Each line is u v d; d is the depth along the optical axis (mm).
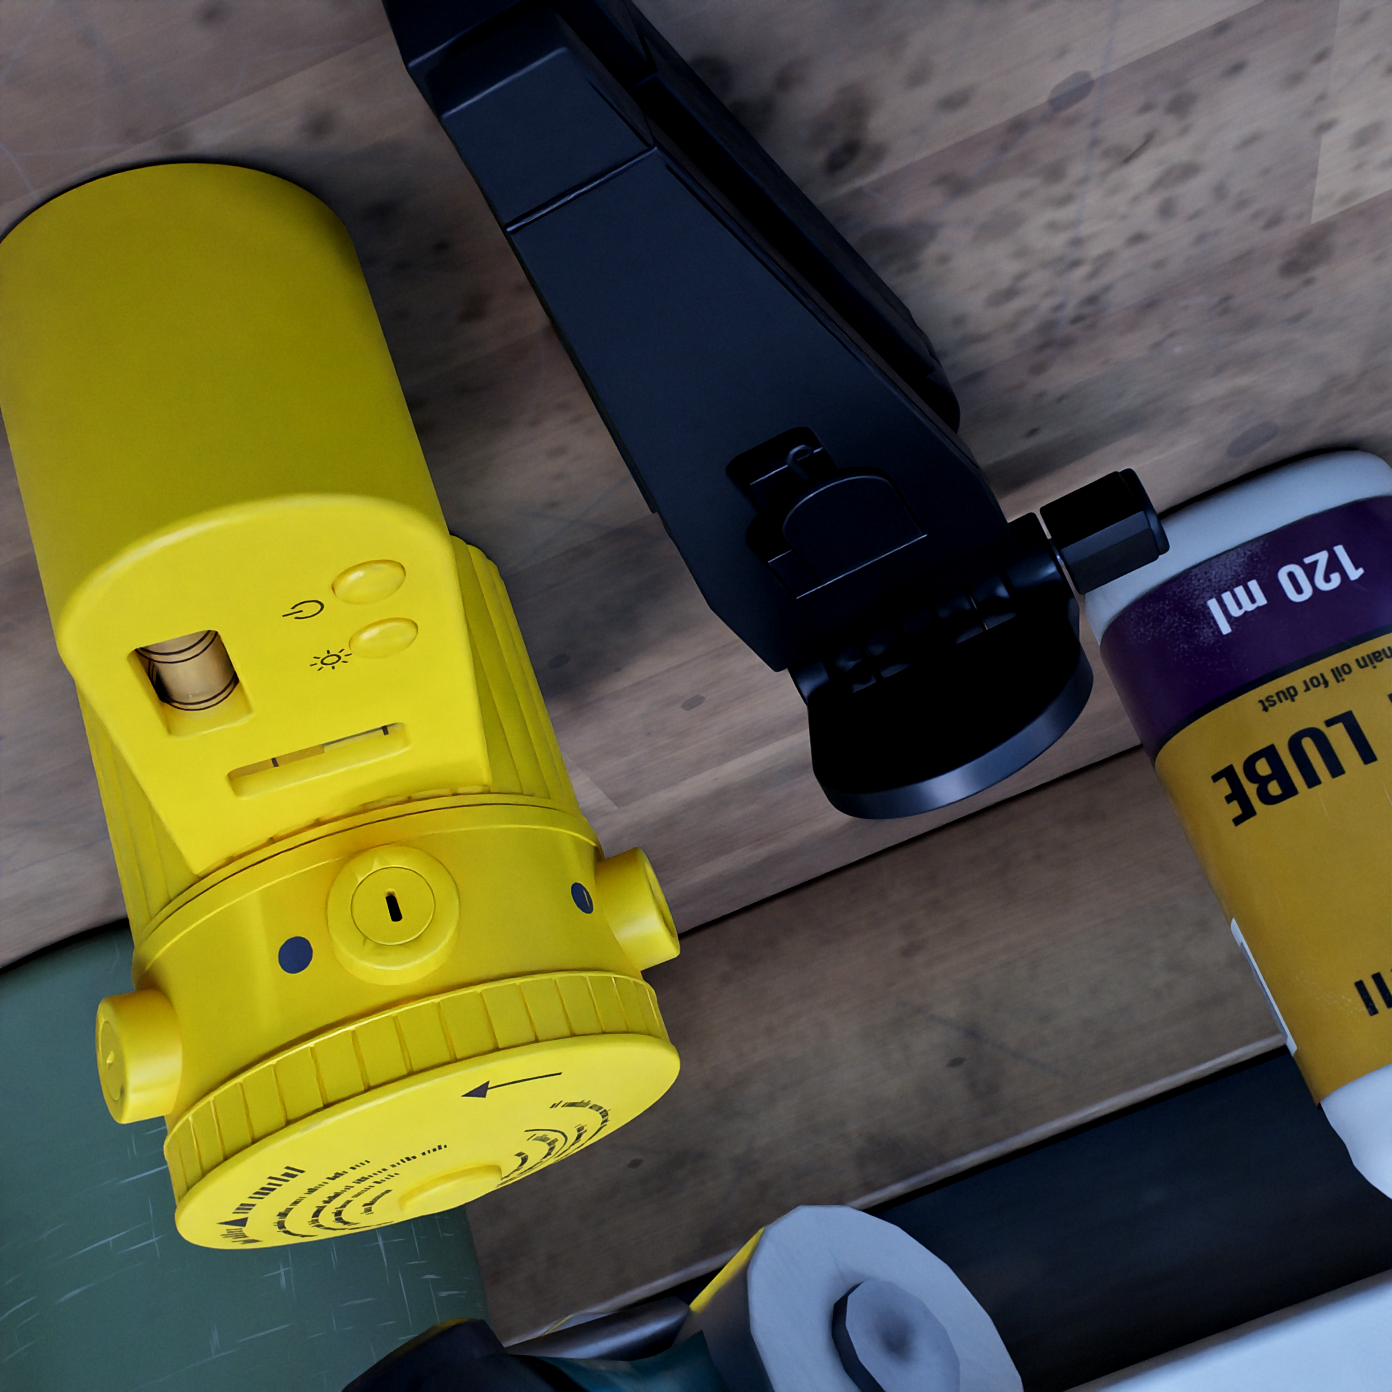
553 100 130
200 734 161
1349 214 216
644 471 177
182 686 178
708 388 168
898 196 183
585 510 215
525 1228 357
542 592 229
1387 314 240
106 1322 253
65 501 139
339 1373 253
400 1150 179
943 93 172
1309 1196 350
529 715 203
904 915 361
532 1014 178
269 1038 177
